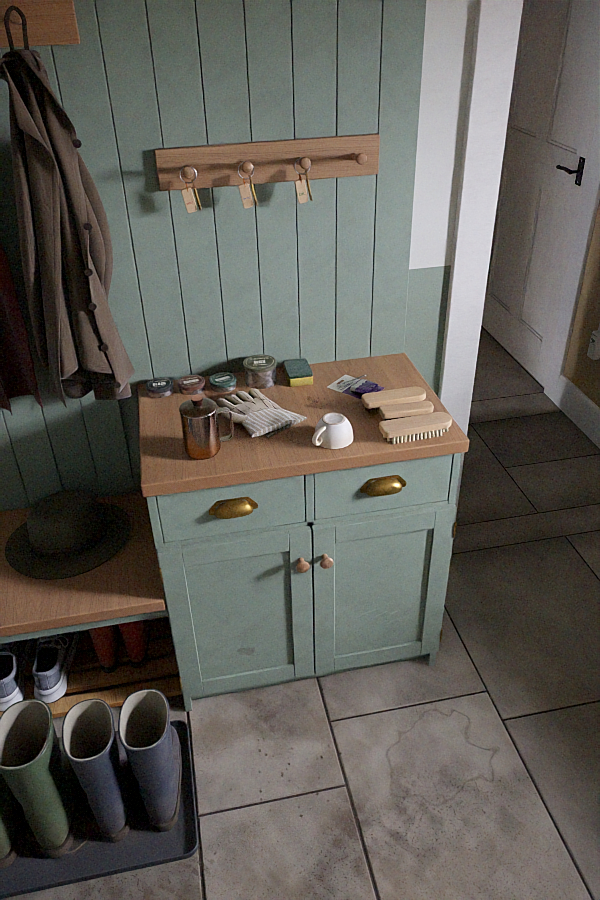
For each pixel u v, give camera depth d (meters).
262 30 1.509
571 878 1.622
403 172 1.733
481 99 1.669
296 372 1.868
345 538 1.739
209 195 1.672
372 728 1.953
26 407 1.876
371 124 1.657
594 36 2.748
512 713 1.980
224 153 1.611
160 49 1.491
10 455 1.944
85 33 1.450
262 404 1.754
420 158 1.734
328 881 1.631
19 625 1.686
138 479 2.084
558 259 3.183
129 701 1.637
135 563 1.845
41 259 1.510
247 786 1.825
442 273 1.915
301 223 1.752
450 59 1.625
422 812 1.757
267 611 1.836
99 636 1.969
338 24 1.531
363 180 1.724
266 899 1.603
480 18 1.574
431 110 1.678
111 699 1.978
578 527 2.615
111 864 1.669
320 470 1.604
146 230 1.688
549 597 2.334
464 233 1.845
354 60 1.576
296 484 1.644
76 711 1.624
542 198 3.271
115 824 1.676
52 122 1.409
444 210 1.819
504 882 1.619
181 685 1.910
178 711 2.014
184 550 1.659
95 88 1.507
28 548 1.884
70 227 1.494
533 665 2.112
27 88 1.366
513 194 3.529
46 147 1.383
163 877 1.648
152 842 1.709
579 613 2.274
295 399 1.816
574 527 2.616
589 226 2.891
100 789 1.595
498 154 1.749
